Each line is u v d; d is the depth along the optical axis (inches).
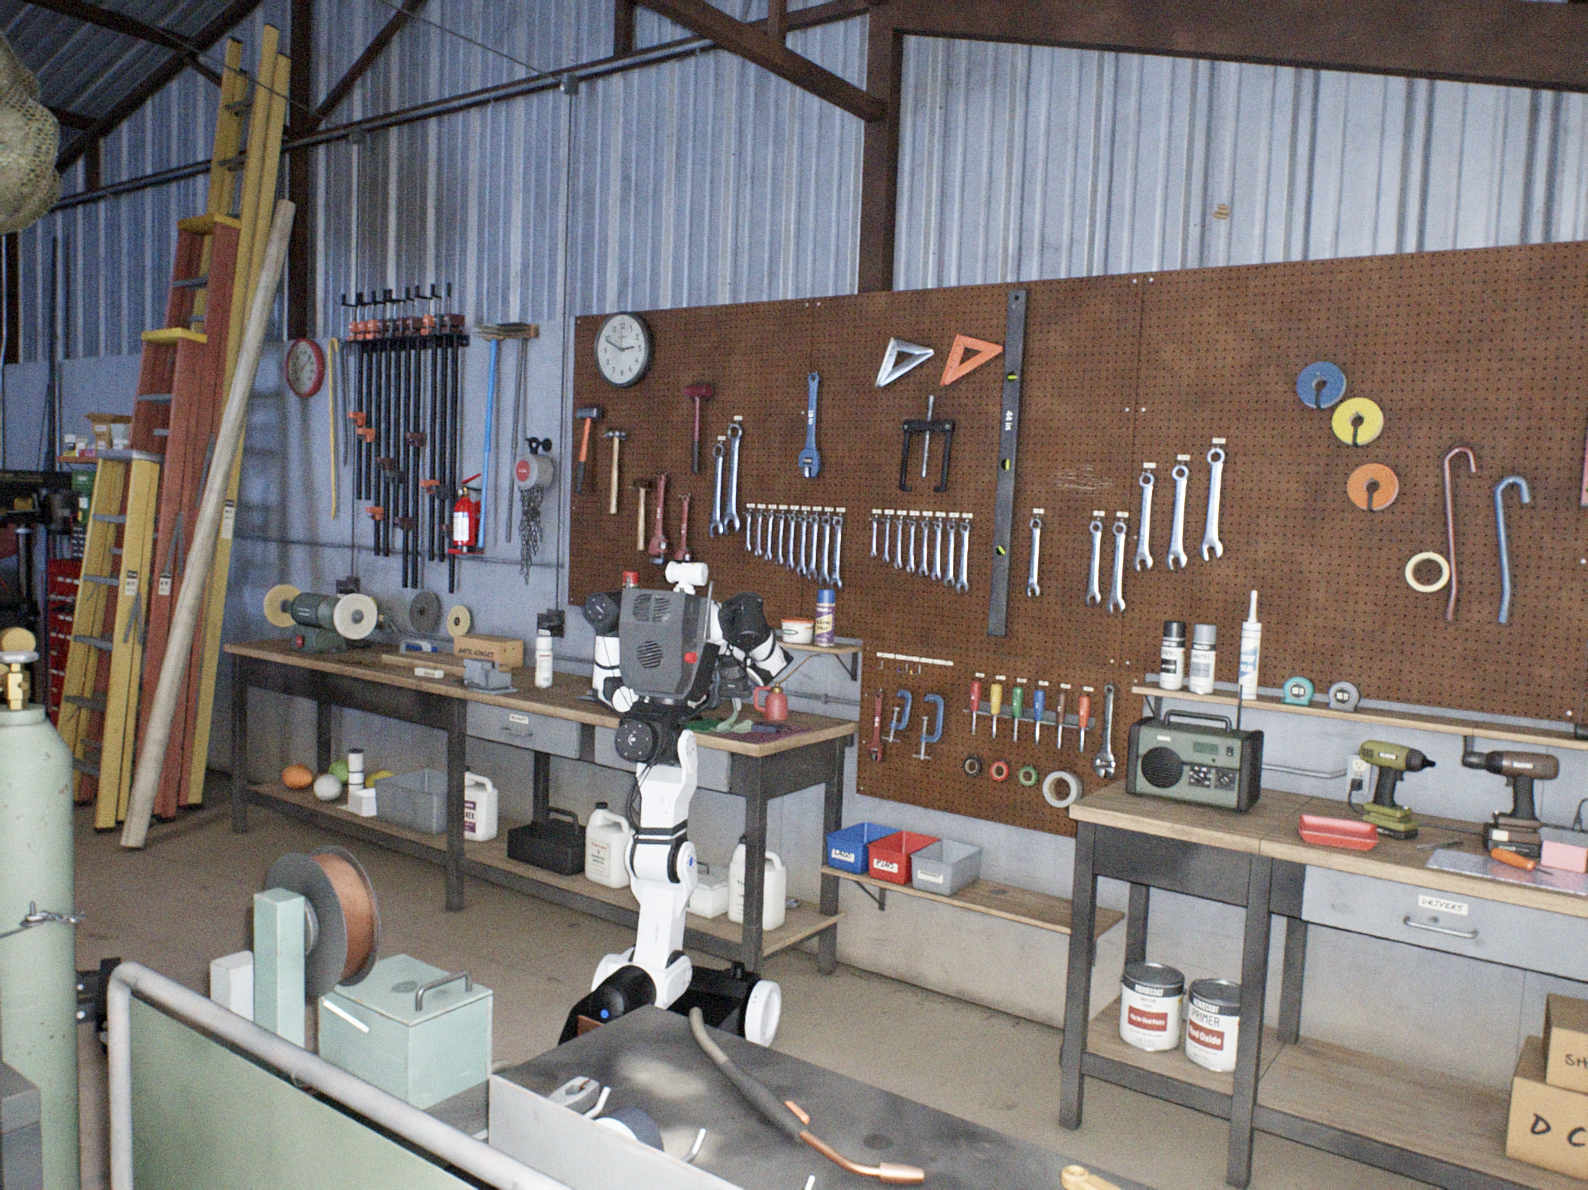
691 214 188.75
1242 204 140.27
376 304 225.34
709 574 183.45
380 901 192.43
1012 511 152.09
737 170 184.39
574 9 202.96
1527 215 124.36
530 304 210.81
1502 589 122.40
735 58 183.57
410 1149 60.20
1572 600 118.88
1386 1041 131.63
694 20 131.62
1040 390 150.83
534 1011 154.28
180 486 229.90
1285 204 137.57
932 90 163.56
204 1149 42.76
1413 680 127.63
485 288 217.42
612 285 199.97
